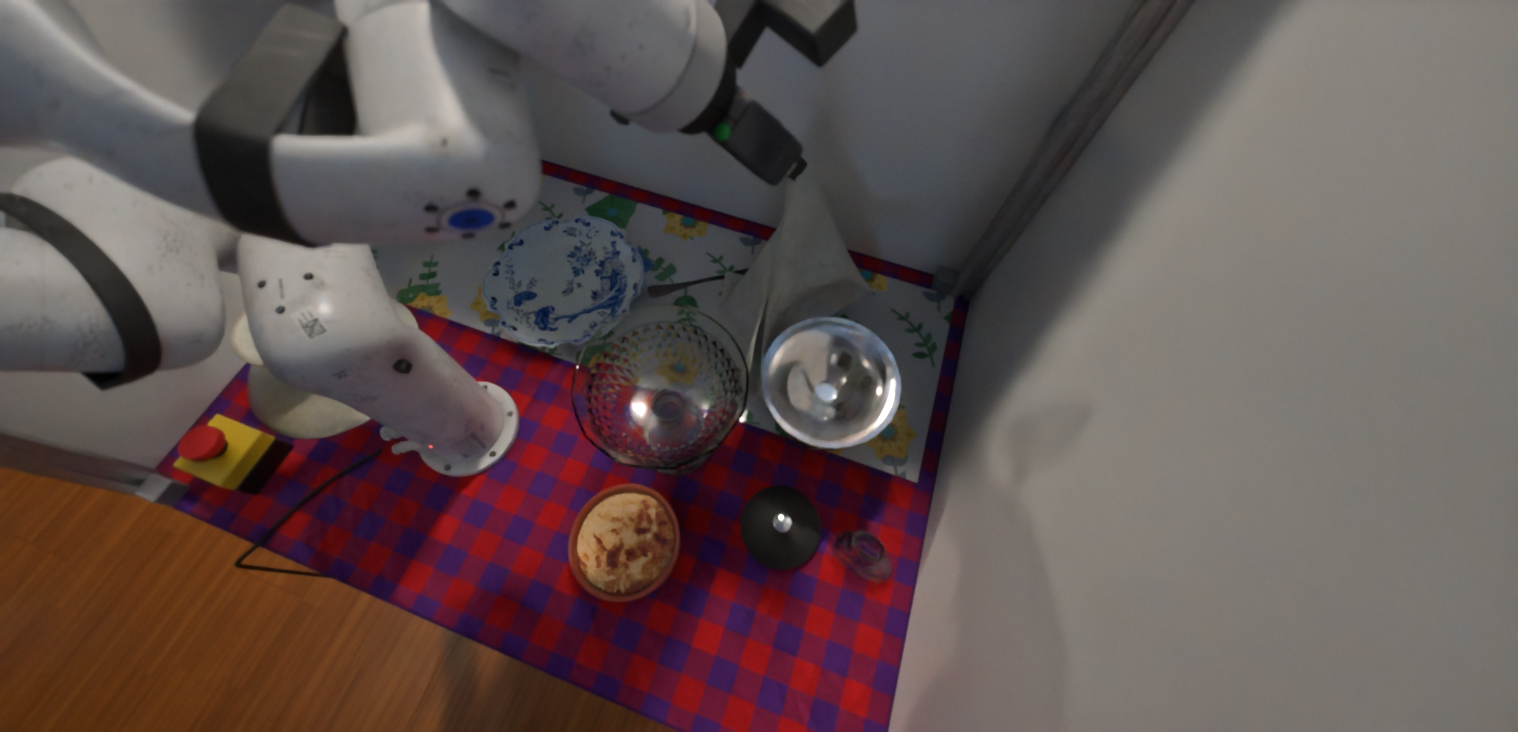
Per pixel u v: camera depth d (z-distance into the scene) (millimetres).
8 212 302
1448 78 193
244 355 606
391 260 787
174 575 1250
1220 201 296
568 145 830
